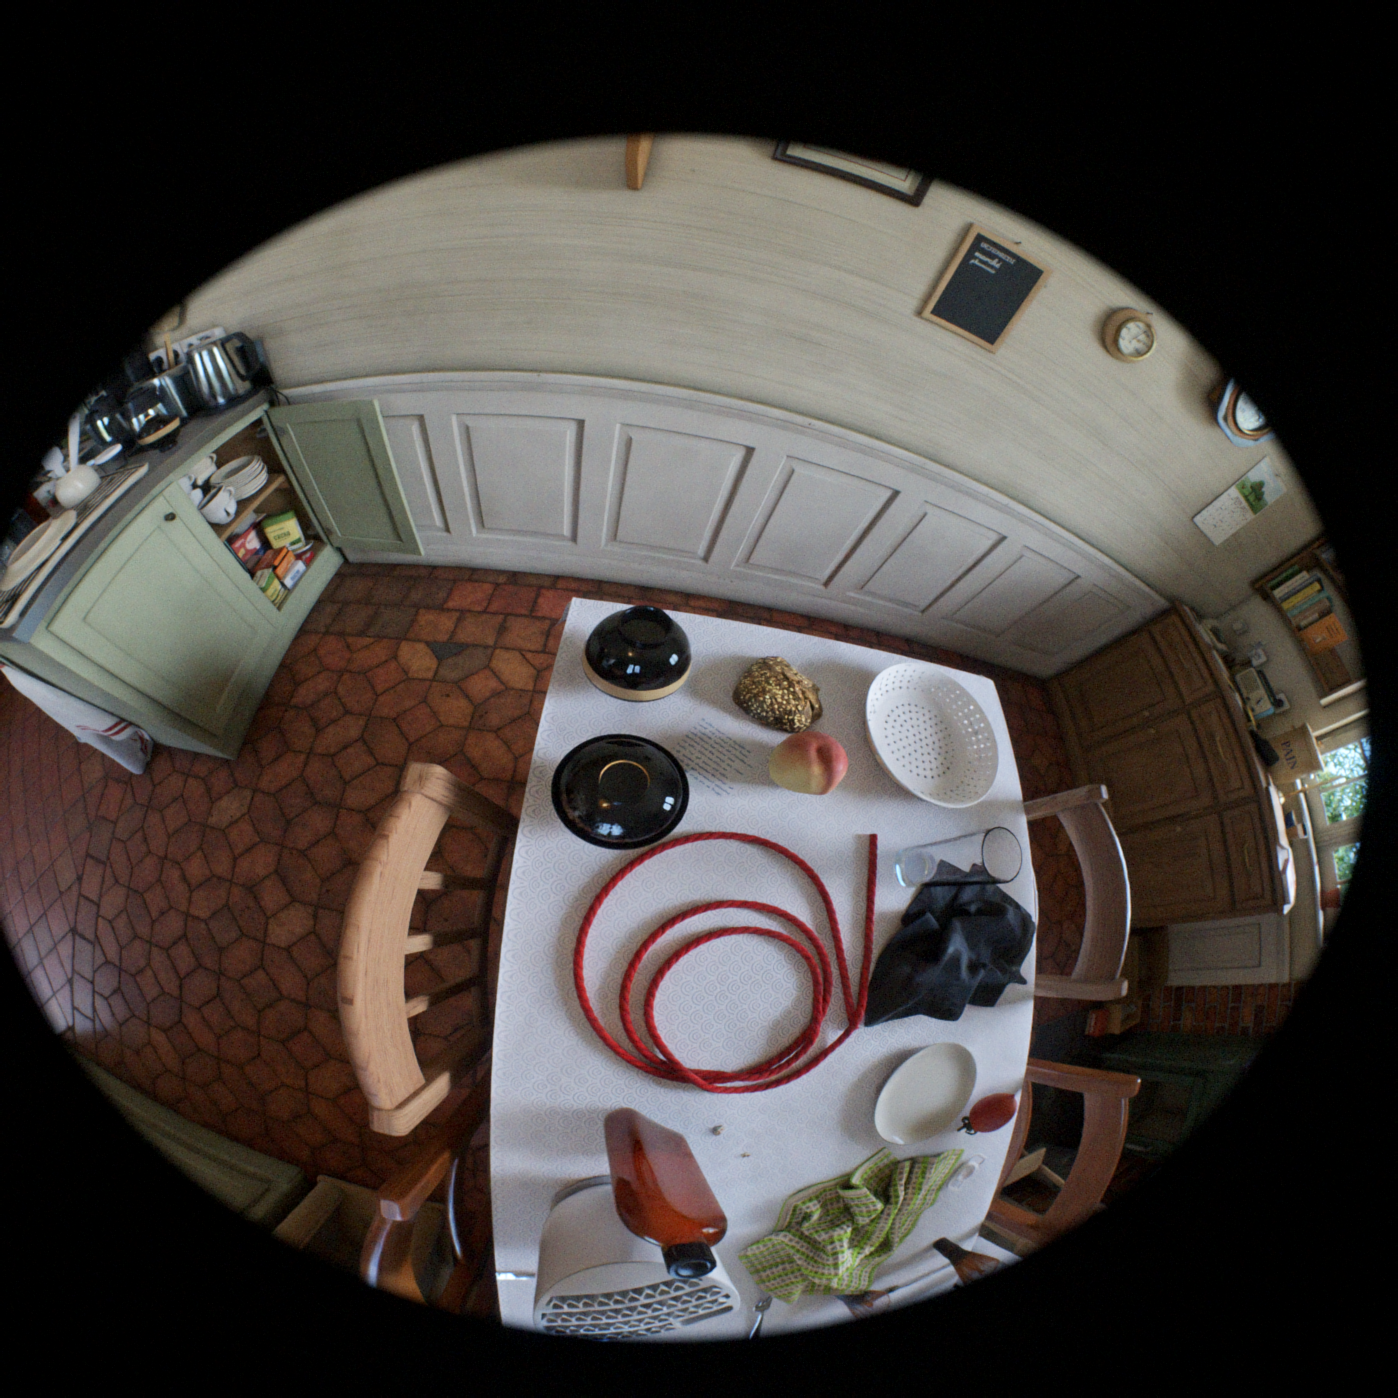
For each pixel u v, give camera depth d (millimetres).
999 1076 363
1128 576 1064
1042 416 670
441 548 1377
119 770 876
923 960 406
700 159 228
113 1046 464
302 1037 749
